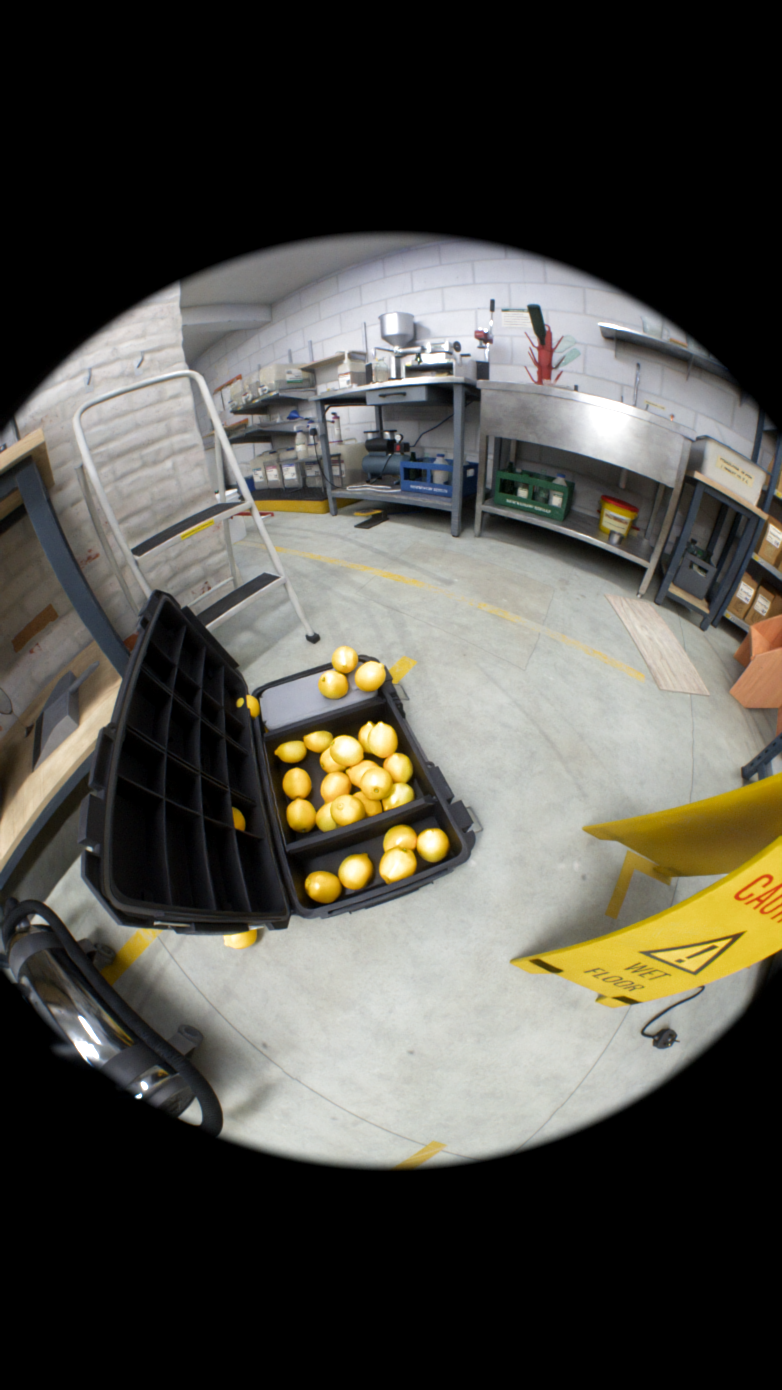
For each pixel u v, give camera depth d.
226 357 1.658
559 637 0.972
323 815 0.554
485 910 0.483
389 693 0.687
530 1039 0.289
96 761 0.206
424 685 0.854
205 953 0.416
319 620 1.081
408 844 0.517
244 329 1.309
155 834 0.262
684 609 1.141
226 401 2.154
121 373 0.319
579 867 0.510
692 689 0.779
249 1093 0.202
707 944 0.141
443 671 0.886
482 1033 0.316
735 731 0.652
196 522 0.623
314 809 0.588
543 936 0.431
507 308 0.676
